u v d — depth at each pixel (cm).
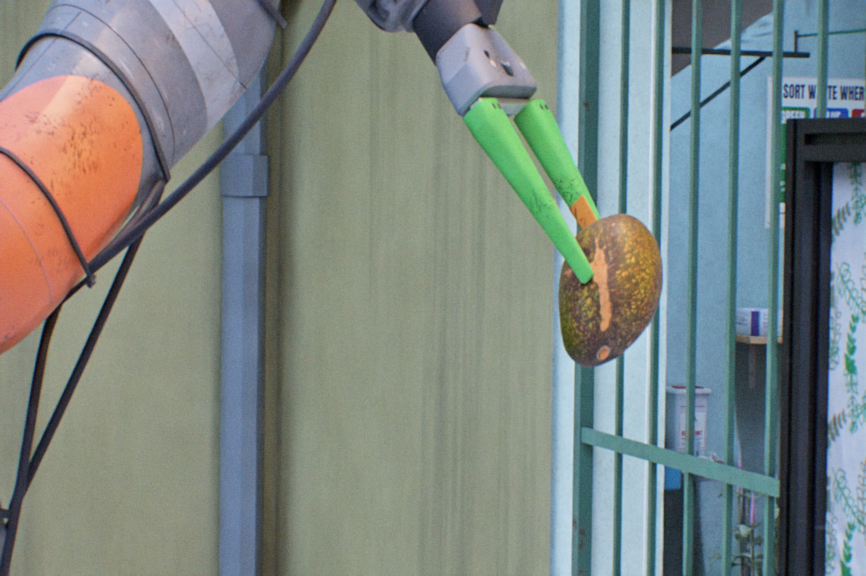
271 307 510.9
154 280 501.2
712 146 765.5
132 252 163.6
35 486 493.5
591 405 376.8
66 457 495.7
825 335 266.0
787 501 267.9
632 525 383.1
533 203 169.1
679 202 761.8
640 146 381.1
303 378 495.0
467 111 171.0
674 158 760.6
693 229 342.1
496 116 168.6
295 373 500.1
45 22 164.3
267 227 509.9
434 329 424.9
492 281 399.8
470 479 408.9
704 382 767.6
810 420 266.8
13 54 488.5
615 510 365.7
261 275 497.6
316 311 487.0
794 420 265.8
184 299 503.7
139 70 162.2
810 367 266.5
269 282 510.5
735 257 331.5
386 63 448.1
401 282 440.6
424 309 429.5
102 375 497.8
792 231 266.8
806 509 266.0
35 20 489.9
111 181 159.0
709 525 770.2
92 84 159.5
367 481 458.1
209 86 166.7
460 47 171.6
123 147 160.1
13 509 159.8
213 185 505.1
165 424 503.2
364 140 459.7
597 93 375.2
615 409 365.7
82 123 157.8
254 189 494.7
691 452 343.4
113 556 500.1
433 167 425.3
